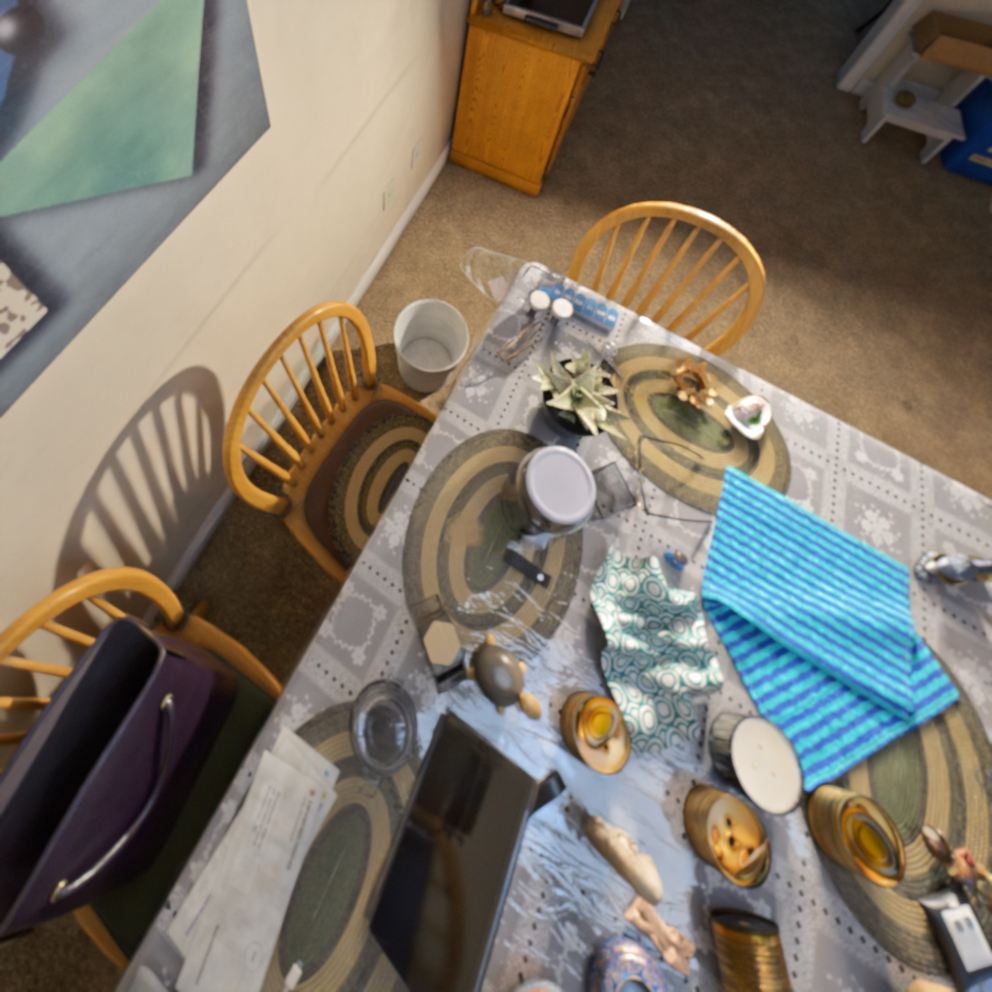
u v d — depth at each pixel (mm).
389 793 819
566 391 1085
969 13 2514
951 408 1903
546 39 1944
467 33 2192
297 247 1466
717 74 3092
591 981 693
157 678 862
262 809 802
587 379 1113
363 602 980
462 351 1836
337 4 1176
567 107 2147
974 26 2488
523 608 972
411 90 1831
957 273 2263
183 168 859
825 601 966
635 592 960
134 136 740
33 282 673
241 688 1090
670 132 2792
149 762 846
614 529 1056
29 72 568
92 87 648
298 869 764
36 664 878
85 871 763
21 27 542
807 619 947
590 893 755
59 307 727
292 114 1179
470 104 2350
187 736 917
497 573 1007
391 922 710
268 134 1121
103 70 653
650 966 691
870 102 2821
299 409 1906
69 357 830
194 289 1084
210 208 1031
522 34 1966
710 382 1220
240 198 1115
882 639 926
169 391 1139
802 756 840
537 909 745
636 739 849
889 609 957
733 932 690
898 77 2649
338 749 850
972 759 837
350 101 1424
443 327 1987
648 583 957
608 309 1339
